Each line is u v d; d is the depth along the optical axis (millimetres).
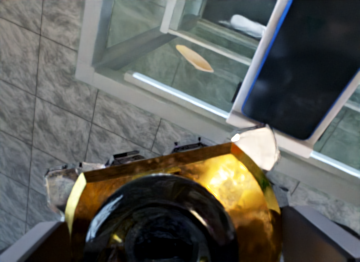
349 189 364
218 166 98
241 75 1327
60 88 1651
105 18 385
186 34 592
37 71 1652
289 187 1476
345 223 1464
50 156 1886
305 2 248
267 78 301
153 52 1407
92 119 1671
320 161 371
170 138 1568
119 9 1373
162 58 1406
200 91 1415
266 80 303
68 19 1470
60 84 1641
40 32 1547
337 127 1294
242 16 748
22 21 1553
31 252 72
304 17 255
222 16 762
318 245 74
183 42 1346
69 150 1817
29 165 1977
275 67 291
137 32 1391
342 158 1341
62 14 1469
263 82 305
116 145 1693
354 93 1220
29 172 2005
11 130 1897
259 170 100
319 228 77
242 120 338
